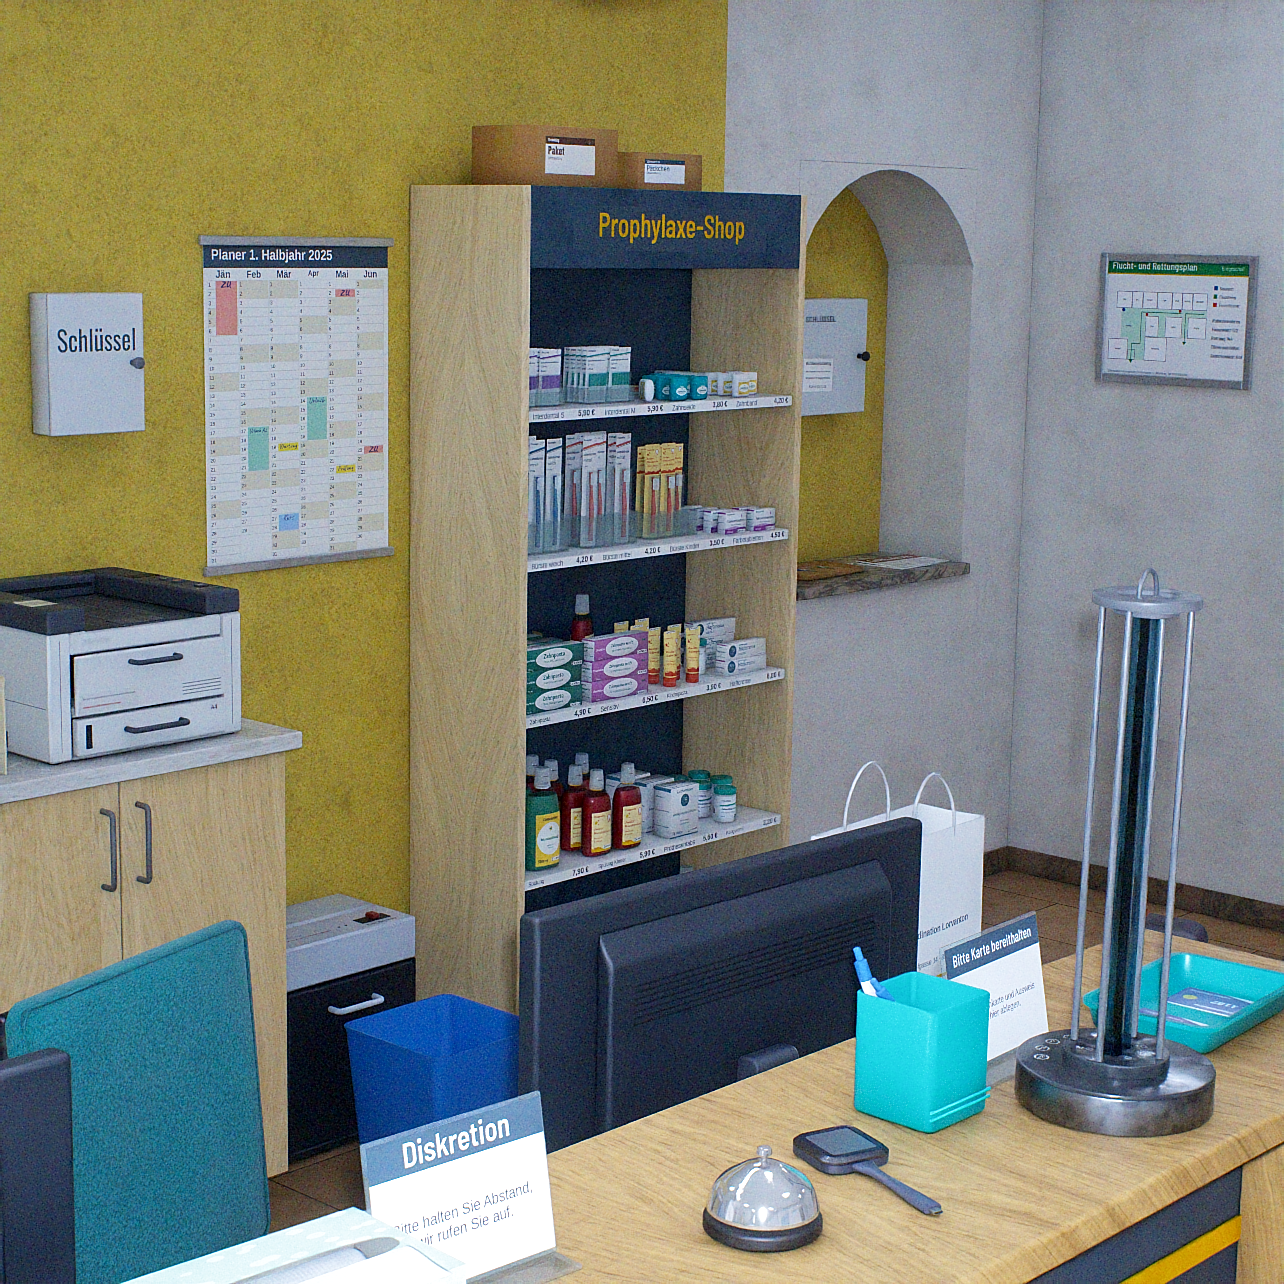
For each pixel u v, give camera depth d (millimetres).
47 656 3865
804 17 5695
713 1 5452
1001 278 6433
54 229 4254
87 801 3908
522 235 4648
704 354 5497
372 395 4845
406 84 4812
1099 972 2301
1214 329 6179
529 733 5292
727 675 5331
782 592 5420
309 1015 4560
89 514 4385
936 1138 1871
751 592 5483
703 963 2209
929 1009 1958
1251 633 6212
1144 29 6224
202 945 2998
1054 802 6685
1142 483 6380
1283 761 6191
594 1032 2146
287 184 4623
